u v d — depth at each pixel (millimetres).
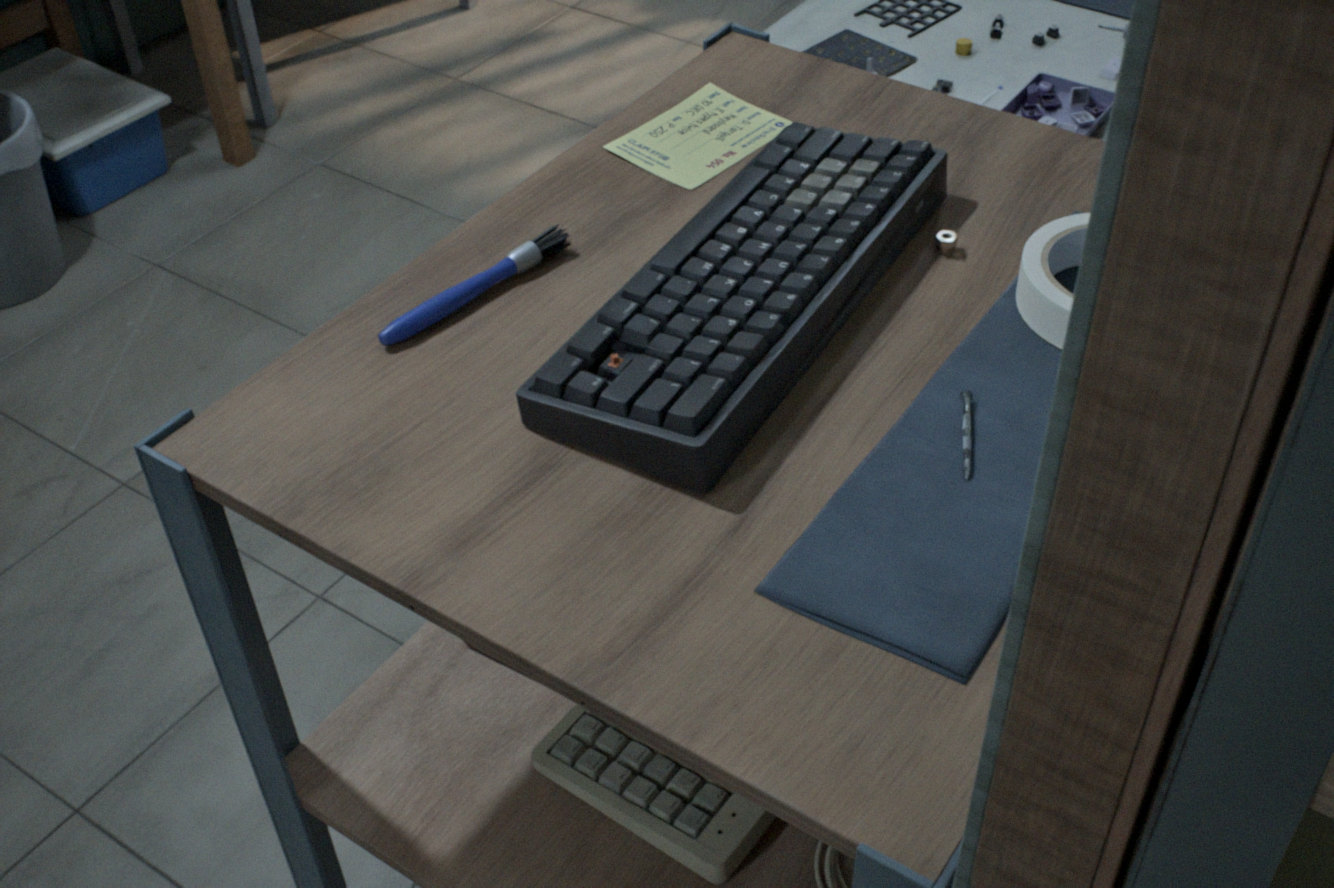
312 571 1968
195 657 1858
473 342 760
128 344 2350
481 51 3097
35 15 2817
